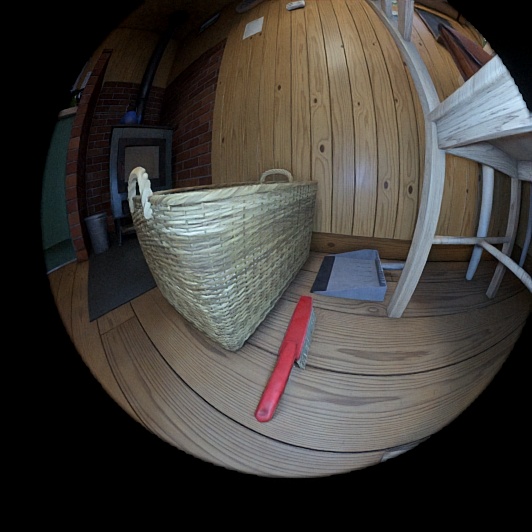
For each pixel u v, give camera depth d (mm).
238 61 654
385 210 558
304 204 471
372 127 512
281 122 646
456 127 129
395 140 488
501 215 279
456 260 444
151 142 690
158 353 156
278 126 655
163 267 210
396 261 558
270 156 699
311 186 499
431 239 238
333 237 661
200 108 825
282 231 356
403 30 120
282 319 331
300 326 247
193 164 929
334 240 662
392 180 526
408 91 408
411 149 470
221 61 700
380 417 71
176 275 189
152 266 268
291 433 71
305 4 394
